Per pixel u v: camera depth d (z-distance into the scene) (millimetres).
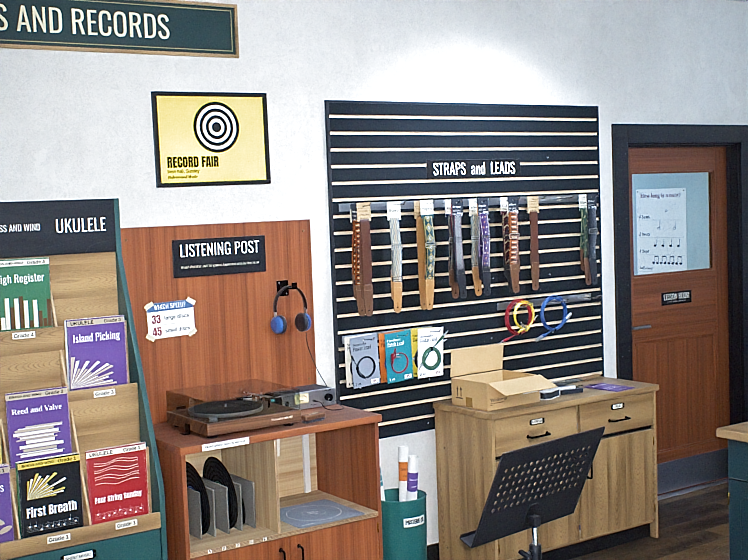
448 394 5644
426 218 5394
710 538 5869
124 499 4318
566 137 6027
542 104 5947
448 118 5594
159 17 4708
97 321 4395
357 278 5250
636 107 6345
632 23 6301
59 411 4248
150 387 4742
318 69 5167
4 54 4370
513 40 5817
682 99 6557
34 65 4437
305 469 5151
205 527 4504
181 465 4290
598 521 5664
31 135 4441
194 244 4821
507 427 5299
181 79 4789
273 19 5026
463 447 5427
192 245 4816
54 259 4401
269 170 5022
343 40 5237
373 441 4803
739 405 6968
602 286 6250
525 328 5775
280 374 5094
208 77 4859
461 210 5497
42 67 4455
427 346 5455
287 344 5108
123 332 4457
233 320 4949
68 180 4532
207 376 4889
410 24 5447
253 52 4976
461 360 5527
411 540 5199
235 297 4950
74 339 4346
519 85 5852
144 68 4694
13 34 4372
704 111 6669
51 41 4457
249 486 4640
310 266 5160
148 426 4398
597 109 6146
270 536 4521
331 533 4684
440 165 5552
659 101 6449
